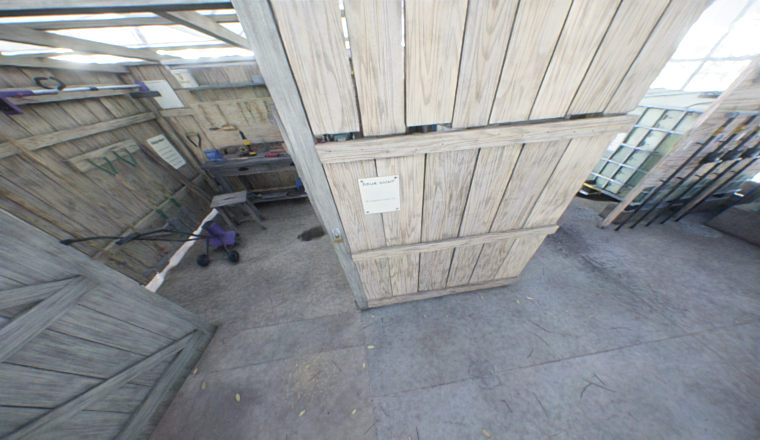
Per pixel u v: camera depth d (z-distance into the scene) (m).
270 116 2.583
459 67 0.629
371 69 0.594
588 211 2.610
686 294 1.656
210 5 0.479
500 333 1.492
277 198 2.949
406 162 0.819
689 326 1.463
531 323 1.537
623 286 1.746
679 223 2.342
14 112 1.252
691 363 1.290
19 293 0.760
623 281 1.781
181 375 1.310
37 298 0.797
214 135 2.659
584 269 1.903
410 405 1.200
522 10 0.555
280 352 1.467
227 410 1.224
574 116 0.913
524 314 1.595
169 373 1.223
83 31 1.154
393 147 0.739
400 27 0.542
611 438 1.055
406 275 1.420
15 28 0.881
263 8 0.482
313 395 1.261
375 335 1.527
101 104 1.924
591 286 1.759
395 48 0.570
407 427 1.125
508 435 1.083
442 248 1.215
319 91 0.612
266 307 1.761
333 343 1.497
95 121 1.847
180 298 1.880
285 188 3.199
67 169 1.594
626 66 0.694
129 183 1.881
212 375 1.375
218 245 2.259
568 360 1.337
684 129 1.763
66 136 1.592
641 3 0.583
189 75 2.158
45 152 1.498
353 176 0.825
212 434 1.145
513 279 1.673
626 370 1.279
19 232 0.803
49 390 0.823
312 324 1.619
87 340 0.932
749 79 1.339
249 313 1.724
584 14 0.582
